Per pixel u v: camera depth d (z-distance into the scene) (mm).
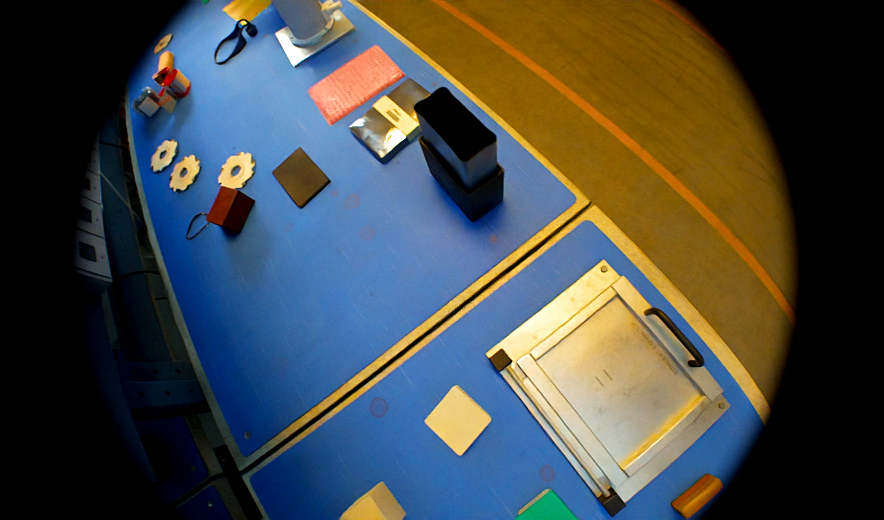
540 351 434
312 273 566
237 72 761
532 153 547
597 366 426
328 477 473
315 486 473
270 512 473
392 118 591
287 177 622
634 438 394
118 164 802
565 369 433
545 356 443
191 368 629
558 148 1523
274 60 741
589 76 1594
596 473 384
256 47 774
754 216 1263
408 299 521
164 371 561
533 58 1687
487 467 437
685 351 397
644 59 1563
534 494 417
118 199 730
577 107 1560
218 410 537
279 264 584
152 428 597
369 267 548
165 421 595
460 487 437
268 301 569
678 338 376
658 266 1303
